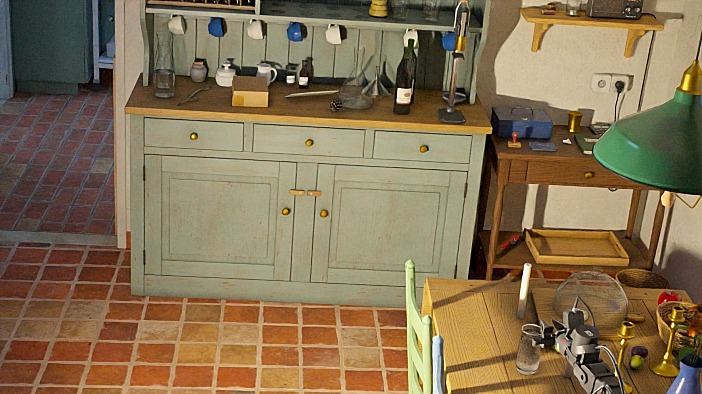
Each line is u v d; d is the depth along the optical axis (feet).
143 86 16.285
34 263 17.421
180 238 16.344
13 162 21.121
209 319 16.197
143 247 16.375
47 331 15.578
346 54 16.857
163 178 15.976
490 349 11.082
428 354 10.440
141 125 15.622
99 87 25.235
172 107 15.522
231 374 14.892
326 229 16.354
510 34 16.951
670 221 16.964
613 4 16.384
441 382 10.147
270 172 15.966
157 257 16.443
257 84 16.005
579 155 16.237
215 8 15.781
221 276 16.604
